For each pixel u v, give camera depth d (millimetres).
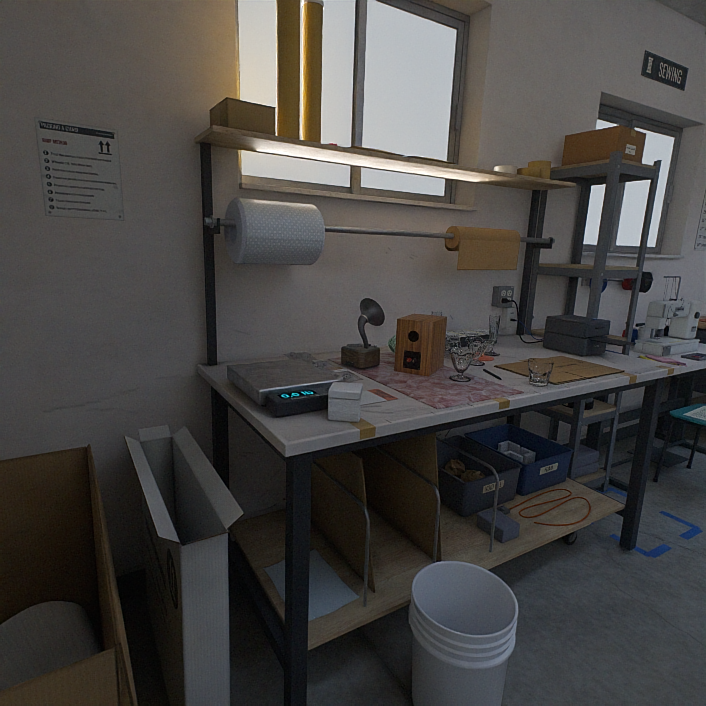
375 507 2071
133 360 1686
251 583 1636
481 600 1522
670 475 3043
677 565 2163
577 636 1739
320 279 2009
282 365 1569
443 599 1556
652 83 2922
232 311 1837
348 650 1637
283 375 1449
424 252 2271
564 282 2872
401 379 1669
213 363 1778
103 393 1658
